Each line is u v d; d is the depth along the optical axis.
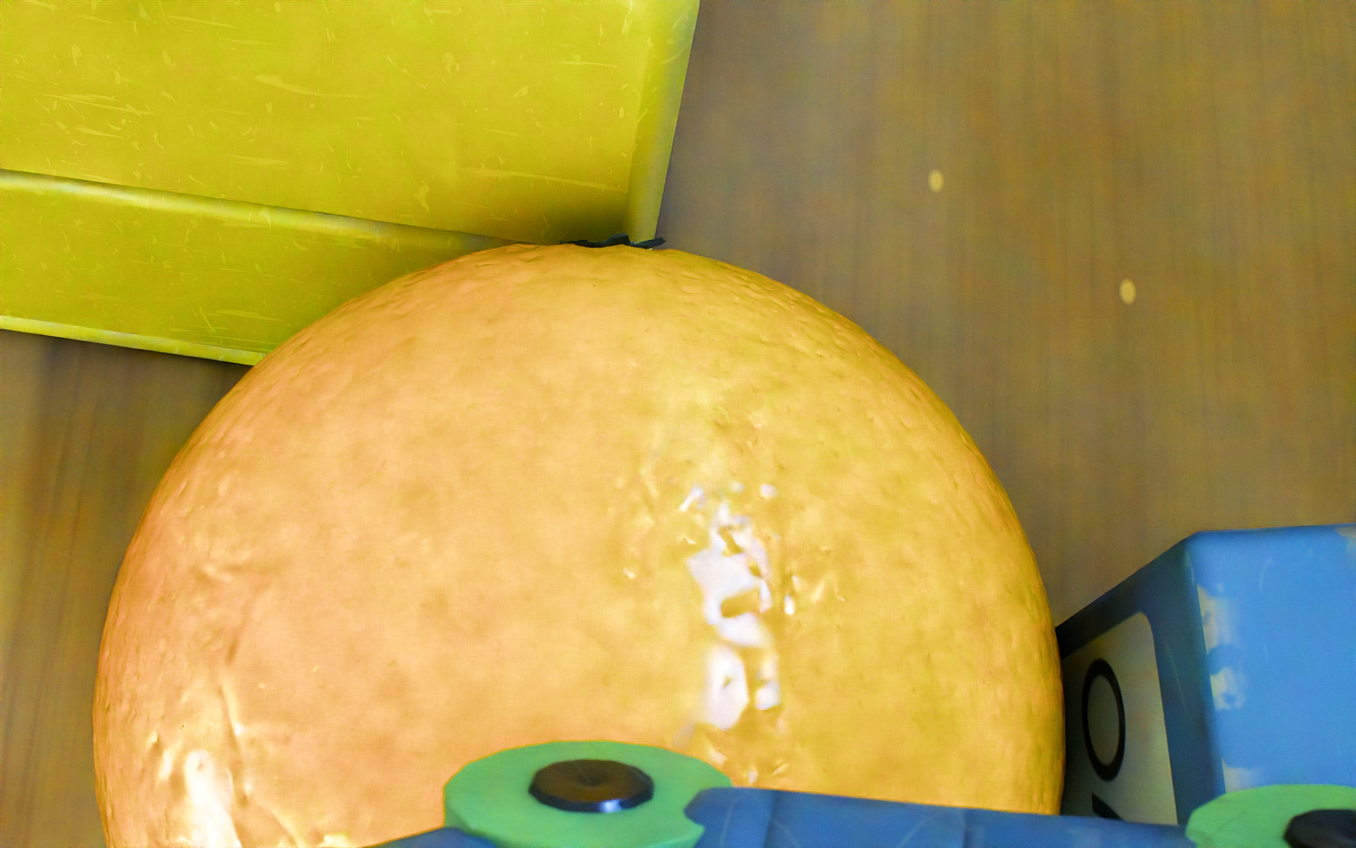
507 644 0.109
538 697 0.109
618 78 0.124
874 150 0.217
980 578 0.125
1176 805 0.127
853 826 0.080
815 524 0.117
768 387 0.122
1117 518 0.204
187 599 0.120
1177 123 0.223
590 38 0.119
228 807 0.114
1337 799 0.082
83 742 0.185
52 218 0.160
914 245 0.213
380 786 0.109
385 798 0.109
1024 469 0.205
